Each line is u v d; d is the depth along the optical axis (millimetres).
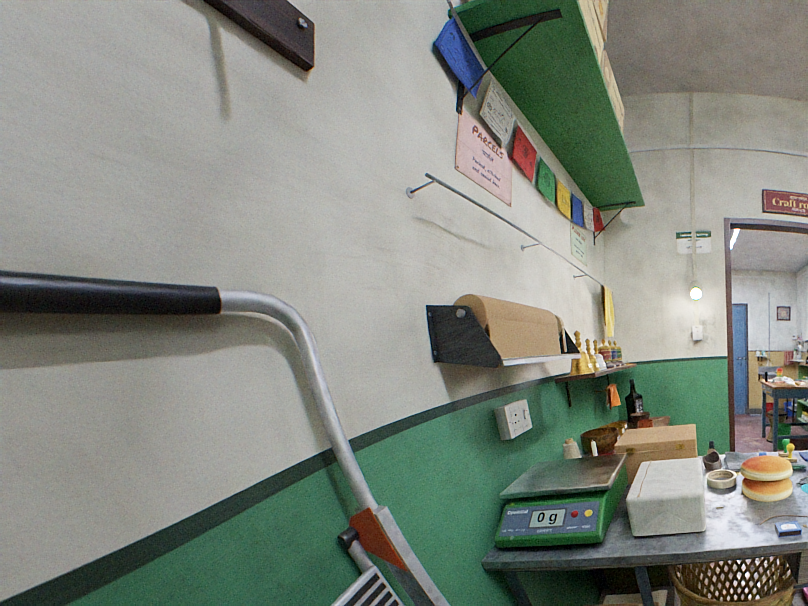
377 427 313
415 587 313
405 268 303
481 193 430
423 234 315
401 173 207
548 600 887
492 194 470
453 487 511
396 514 356
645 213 1438
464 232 425
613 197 1155
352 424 263
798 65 792
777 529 671
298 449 175
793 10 438
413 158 213
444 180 306
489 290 574
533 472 768
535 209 696
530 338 611
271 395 129
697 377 1959
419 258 327
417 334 375
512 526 618
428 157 241
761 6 429
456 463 522
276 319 109
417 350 383
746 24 533
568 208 899
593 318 1433
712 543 652
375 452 312
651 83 918
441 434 474
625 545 648
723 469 1029
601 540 629
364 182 154
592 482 686
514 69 268
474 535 571
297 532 172
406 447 381
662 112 1098
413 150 204
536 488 667
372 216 196
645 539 669
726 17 493
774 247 3479
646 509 646
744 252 3714
